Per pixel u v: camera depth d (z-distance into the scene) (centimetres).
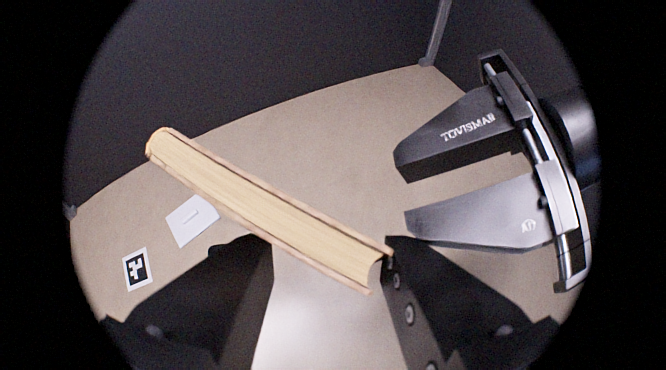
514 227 9.4
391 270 9.7
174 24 36.9
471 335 5.1
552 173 8.4
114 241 46.1
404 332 7.5
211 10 39.3
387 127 66.5
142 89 43.3
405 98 73.4
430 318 6.0
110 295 38.7
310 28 55.3
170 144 10.9
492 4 48.6
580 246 7.2
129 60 35.9
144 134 52.3
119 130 46.2
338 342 39.8
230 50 49.7
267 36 51.6
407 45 74.9
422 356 5.7
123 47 32.5
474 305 6.3
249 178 9.7
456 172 59.7
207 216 50.8
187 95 52.3
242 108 64.9
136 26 31.1
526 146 11.4
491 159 62.6
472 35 62.5
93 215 48.9
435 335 5.3
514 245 9.1
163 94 48.0
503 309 5.8
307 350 38.9
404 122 67.8
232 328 5.5
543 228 8.5
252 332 7.2
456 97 75.8
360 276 8.6
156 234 48.4
